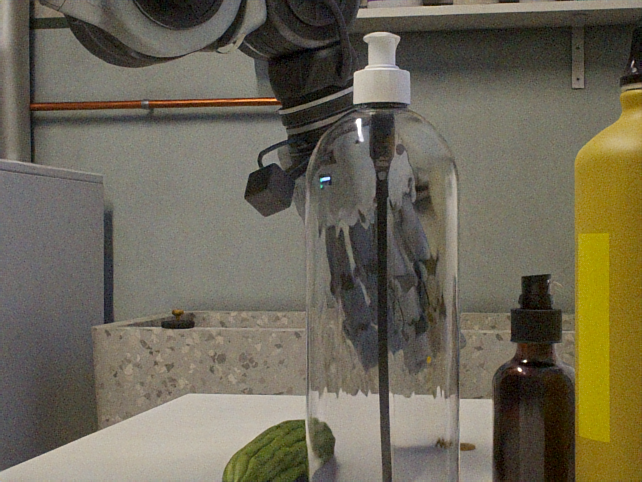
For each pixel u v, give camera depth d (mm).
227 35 821
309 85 842
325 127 849
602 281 596
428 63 2593
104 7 766
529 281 683
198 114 2682
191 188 2684
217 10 790
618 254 589
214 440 977
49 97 2743
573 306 2539
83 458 897
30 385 2260
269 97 2608
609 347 593
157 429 1035
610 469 593
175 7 777
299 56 846
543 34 2550
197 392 2105
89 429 2548
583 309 609
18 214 2211
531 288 682
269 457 731
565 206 2542
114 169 2716
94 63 2724
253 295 2659
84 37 822
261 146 2657
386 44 657
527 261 2556
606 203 594
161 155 2696
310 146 859
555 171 2546
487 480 809
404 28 2557
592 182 602
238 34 817
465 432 1014
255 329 2088
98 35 800
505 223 2564
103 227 2631
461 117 2580
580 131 2537
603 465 596
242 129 2664
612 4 2349
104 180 2720
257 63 2658
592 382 602
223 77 2672
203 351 2100
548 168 2548
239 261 2665
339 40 843
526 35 2556
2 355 2145
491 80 2569
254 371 2085
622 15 2417
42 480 814
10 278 2178
